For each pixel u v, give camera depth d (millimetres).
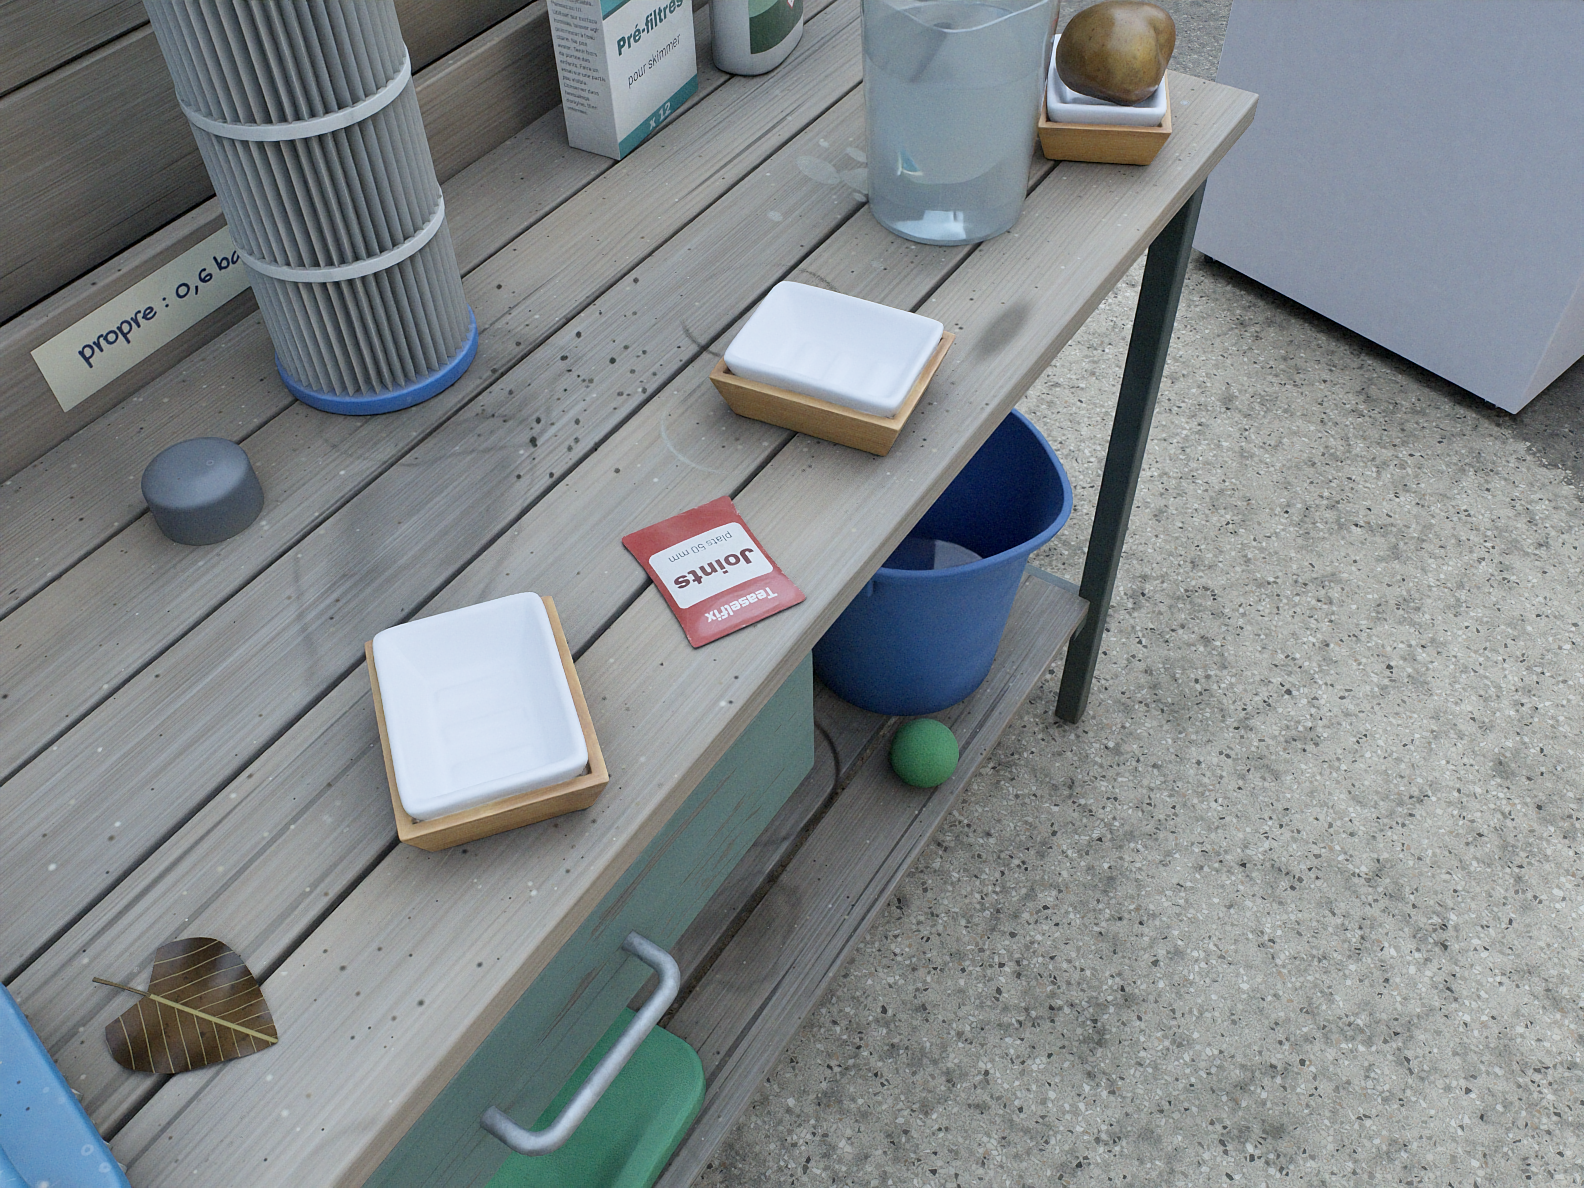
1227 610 1805
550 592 769
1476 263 1914
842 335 868
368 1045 597
